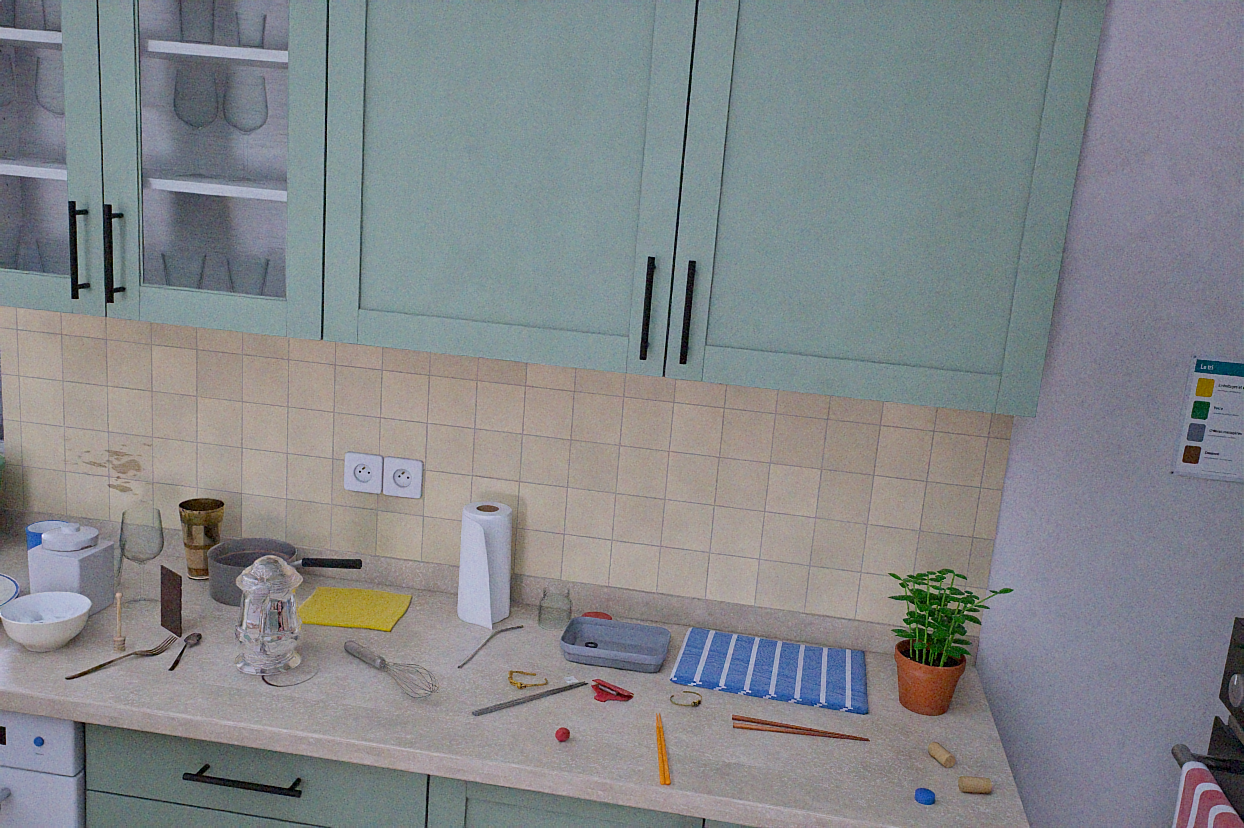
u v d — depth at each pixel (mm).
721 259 1888
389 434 2392
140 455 2492
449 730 1884
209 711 1887
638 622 2368
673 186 1868
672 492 2322
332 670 2058
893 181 1821
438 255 1962
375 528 2441
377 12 1893
